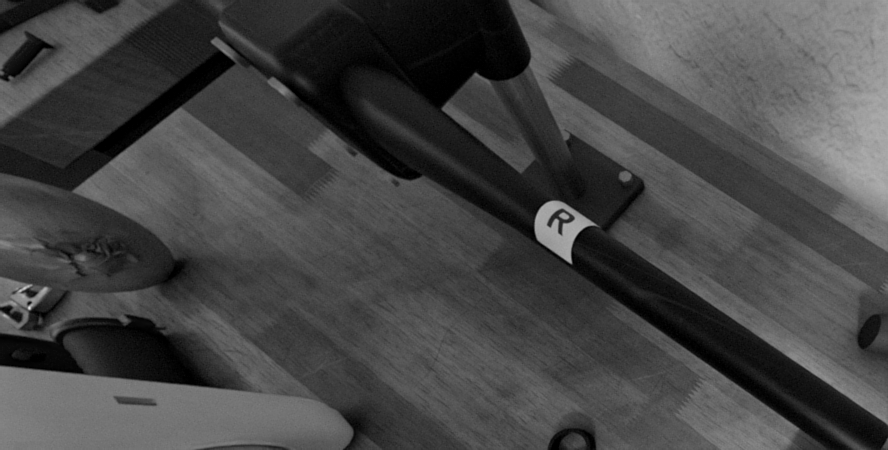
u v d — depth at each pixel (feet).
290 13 0.308
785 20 1.118
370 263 0.715
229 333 0.680
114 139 0.902
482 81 0.809
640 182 0.737
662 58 1.584
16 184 0.522
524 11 0.852
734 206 0.759
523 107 0.520
